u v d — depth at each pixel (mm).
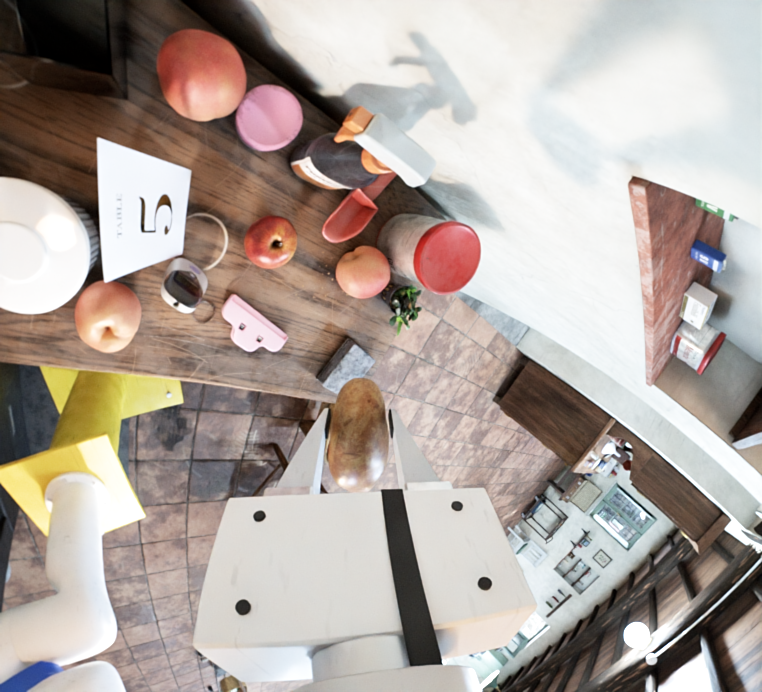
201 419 895
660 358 544
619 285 349
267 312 334
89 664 157
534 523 6407
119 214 76
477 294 1059
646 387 737
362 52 90
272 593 94
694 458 1648
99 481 285
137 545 884
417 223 326
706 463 1614
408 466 189
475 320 1676
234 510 113
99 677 156
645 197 156
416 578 115
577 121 120
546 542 5833
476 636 125
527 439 3607
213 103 81
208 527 1209
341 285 356
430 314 1420
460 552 133
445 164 258
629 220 207
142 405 648
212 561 92
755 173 81
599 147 137
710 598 1739
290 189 227
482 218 380
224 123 115
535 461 4421
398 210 349
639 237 211
